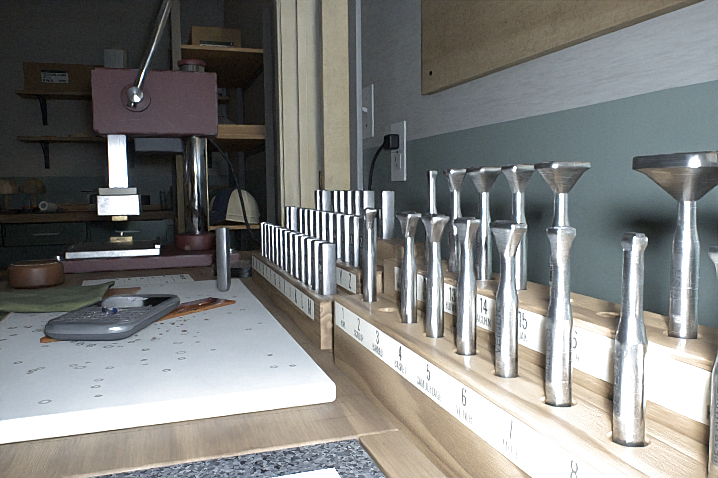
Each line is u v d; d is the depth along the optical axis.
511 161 0.819
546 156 0.744
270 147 2.425
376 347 0.359
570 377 0.221
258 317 0.559
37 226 3.336
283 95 2.316
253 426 0.336
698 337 0.219
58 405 0.336
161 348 0.454
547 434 0.200
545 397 0.231
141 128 1.019
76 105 3.957
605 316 0.259
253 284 0.827
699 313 0.538
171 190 3.867
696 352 0.196
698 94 0.530
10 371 0.400
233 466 0.288
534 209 0.772
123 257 0.976
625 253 0.186
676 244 0.215
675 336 0.217
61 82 3.712
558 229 0.216
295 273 0.626
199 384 0.370
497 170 0.344
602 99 0.646
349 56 1.445
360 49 1.398
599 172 0.655
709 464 0.158
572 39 0.660
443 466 0.277
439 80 0.977
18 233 3.309
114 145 1.032
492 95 0.859
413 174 1.139
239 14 3.418
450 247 0.385
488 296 0.312
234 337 0.485
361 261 0.520
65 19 3.899
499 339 0.256
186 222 1.083
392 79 1.223
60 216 3.343
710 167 0.198
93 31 3.956
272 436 0.322
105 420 0.329
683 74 0.545
